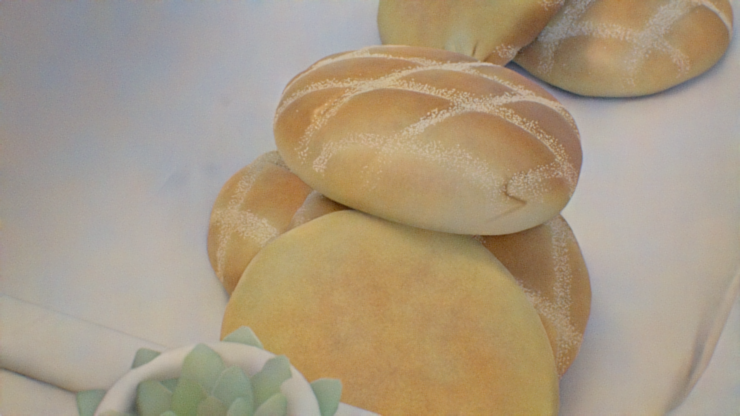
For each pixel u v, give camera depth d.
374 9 0.789
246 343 0.374
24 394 0.431
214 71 0.741
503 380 0.527
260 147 0.714
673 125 0.712
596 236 0.662
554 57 0.724
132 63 0.701
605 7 0.724
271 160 0.663
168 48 0.722
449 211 0.531
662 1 0.726
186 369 0.368
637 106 0.725
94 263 0.658
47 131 0.656
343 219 0.539
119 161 0.690
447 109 0.551
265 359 0.368
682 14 0.726
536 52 0.728
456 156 0.532
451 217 0.531
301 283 0.526
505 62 0.704
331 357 0.518
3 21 0.624
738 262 0.626
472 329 0.532
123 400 0.361
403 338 0.526
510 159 0.536
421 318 0.530
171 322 0.637
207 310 0.641
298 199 0.634
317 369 0.516
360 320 0.525
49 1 0.648
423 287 0.534
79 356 0.429
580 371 0.606
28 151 0.647
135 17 0.701
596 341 0.617
